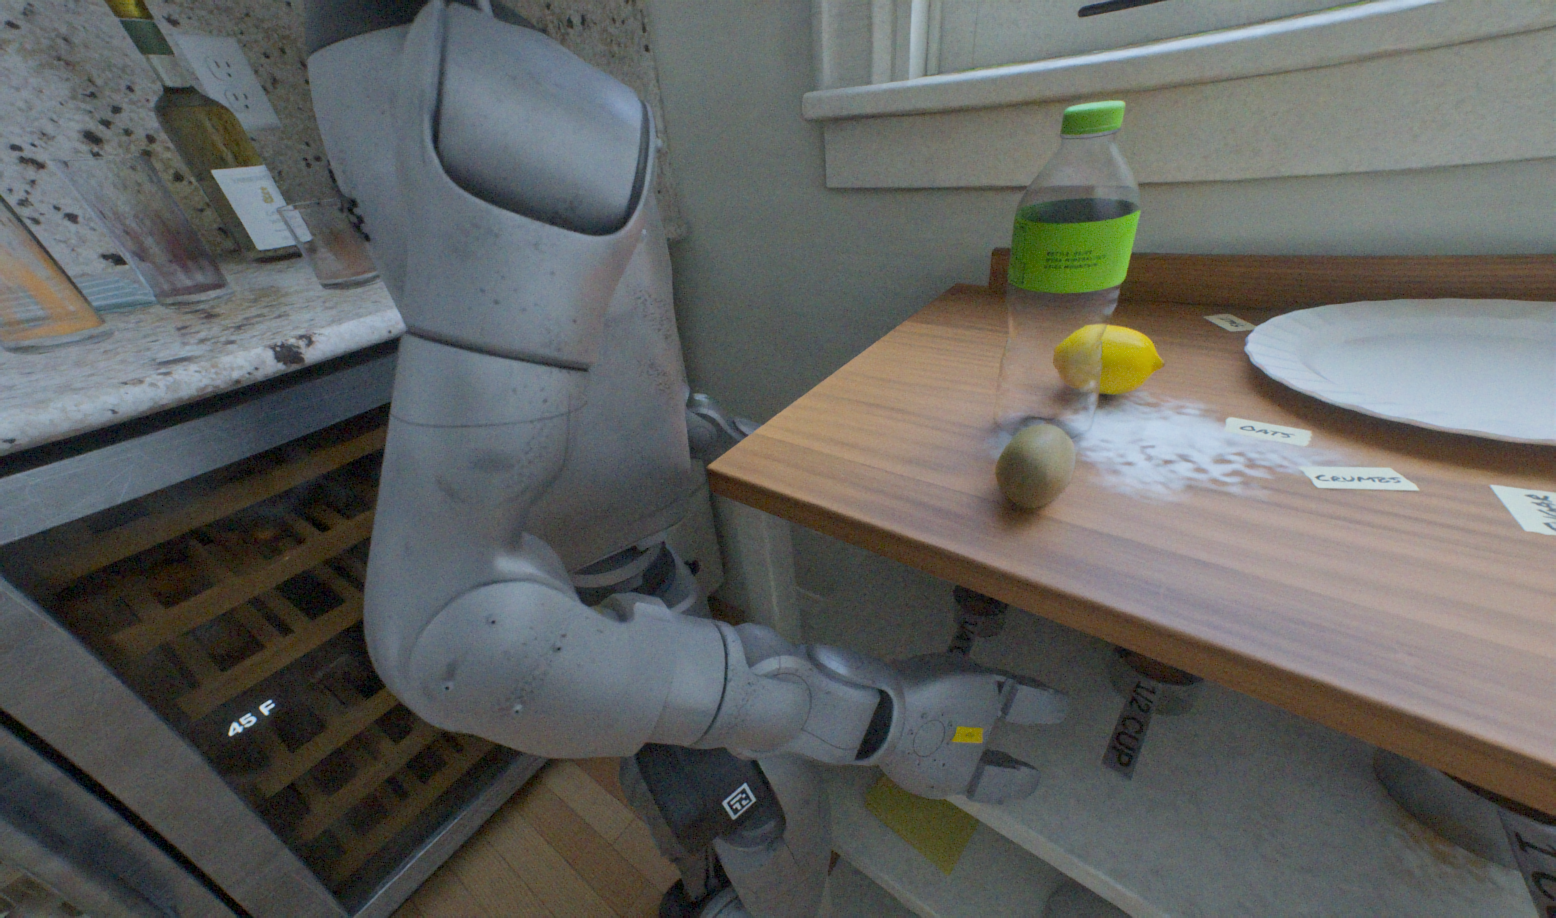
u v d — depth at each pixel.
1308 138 0.543
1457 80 0.494
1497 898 0.416
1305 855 0.433
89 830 0.655
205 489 0.749
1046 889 0.607
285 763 0.839
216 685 0.752
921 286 0.819
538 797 1.165
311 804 0.919
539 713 0.241
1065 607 0.324
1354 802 0.458
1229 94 0.556
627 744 0.264
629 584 0.458
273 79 1.058
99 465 0.585
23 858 0.581
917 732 0.361
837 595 0.663
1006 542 0.355
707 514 1.307
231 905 0.786
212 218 1.037
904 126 0.721
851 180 0.790
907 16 0.685
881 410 0.505
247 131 1.047
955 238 0.763
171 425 0.614
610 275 0.224
